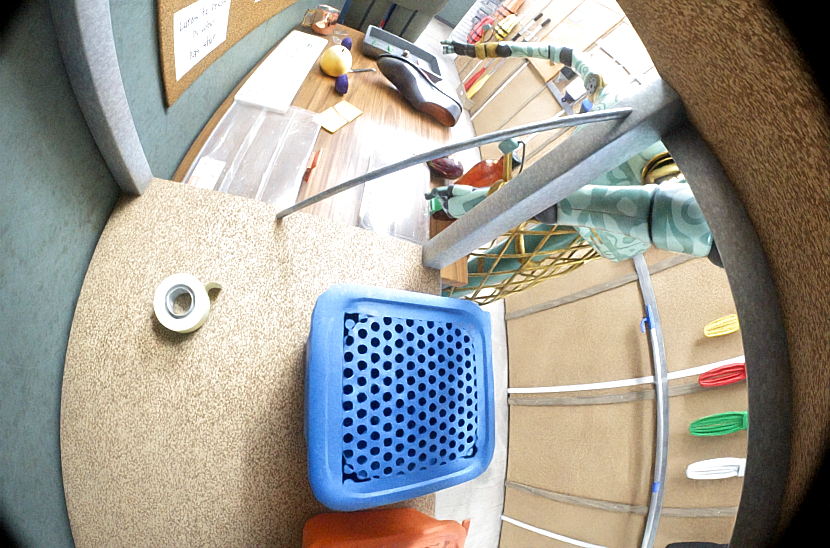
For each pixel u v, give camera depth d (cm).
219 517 15.0
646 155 26.6
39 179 7.1
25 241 6.8
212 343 21.1
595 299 120.2
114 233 18.1
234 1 21.7
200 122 34.6
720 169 7.7
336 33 66.8
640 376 86.7
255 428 20.4
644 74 87.2
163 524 11.6
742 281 6.5
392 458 15.5
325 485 12.8
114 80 9.4
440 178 60.8
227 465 17.7
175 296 20.2
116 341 15.9
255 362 22.7
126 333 16.7
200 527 13.5
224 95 39.4
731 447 33.9
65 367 11.6
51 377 9.7
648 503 56.3
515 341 166.7
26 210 6.4
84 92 7.6
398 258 34.7
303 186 42.6
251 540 15.3
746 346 5.7
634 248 44.0
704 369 58.0
